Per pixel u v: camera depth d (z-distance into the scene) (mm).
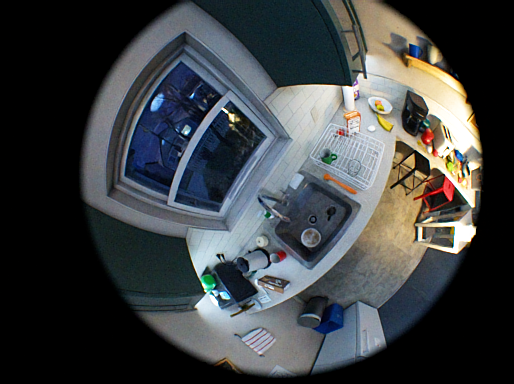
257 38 139
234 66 225
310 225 788
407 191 796
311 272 489
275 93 394
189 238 385
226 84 303
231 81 302
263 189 645
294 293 449
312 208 834
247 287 537
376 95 568
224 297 373
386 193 1011
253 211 675
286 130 552
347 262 952
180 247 295
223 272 560
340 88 717
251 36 130
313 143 799
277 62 240
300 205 837
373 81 460
